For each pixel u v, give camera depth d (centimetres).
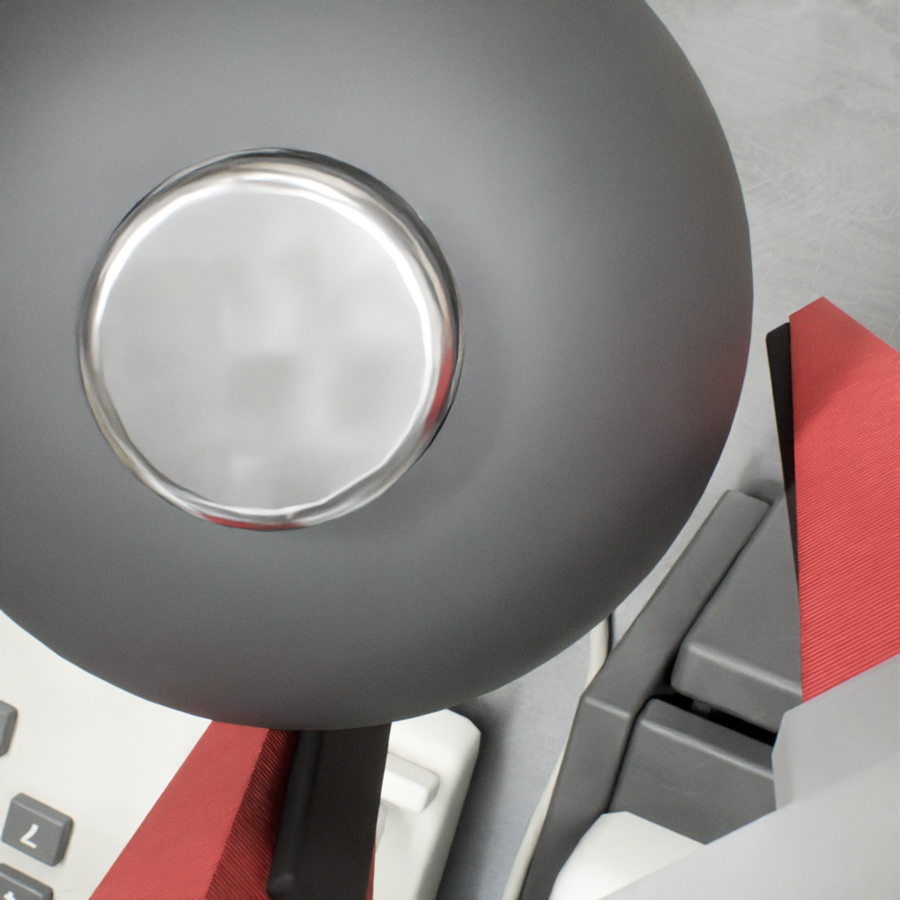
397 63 10.6
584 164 10.8
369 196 10.3
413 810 57.7
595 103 10.8
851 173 49.7
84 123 10.7
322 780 13.3
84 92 10.7
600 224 10.8
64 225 10.7
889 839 6.9
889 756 7.2
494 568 11.1
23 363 10.9
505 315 10.7
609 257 10.8
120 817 62.2
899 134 48.8
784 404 13.2
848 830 7.1
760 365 52.6
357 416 10.4
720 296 11.4
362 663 11.4
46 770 62.7
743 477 54.1
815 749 8.9
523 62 10.7
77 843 63.0
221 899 12.0
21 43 10.9
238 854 12.4
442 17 10.7
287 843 12.7
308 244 10.2
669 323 11.1
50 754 62.5
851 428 12.0
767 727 45.9
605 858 45.4
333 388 10.4
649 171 11.0
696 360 11.3
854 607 10.2
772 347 13.9
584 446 11.0
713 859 7.4
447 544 11.0
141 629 11.4
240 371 10.4
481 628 11.4
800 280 51.3
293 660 11.3
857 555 10.6
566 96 10.8
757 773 45.0
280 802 13.2
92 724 61.8
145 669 11.6
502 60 10.7
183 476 10.5
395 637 11.3
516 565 11.2
